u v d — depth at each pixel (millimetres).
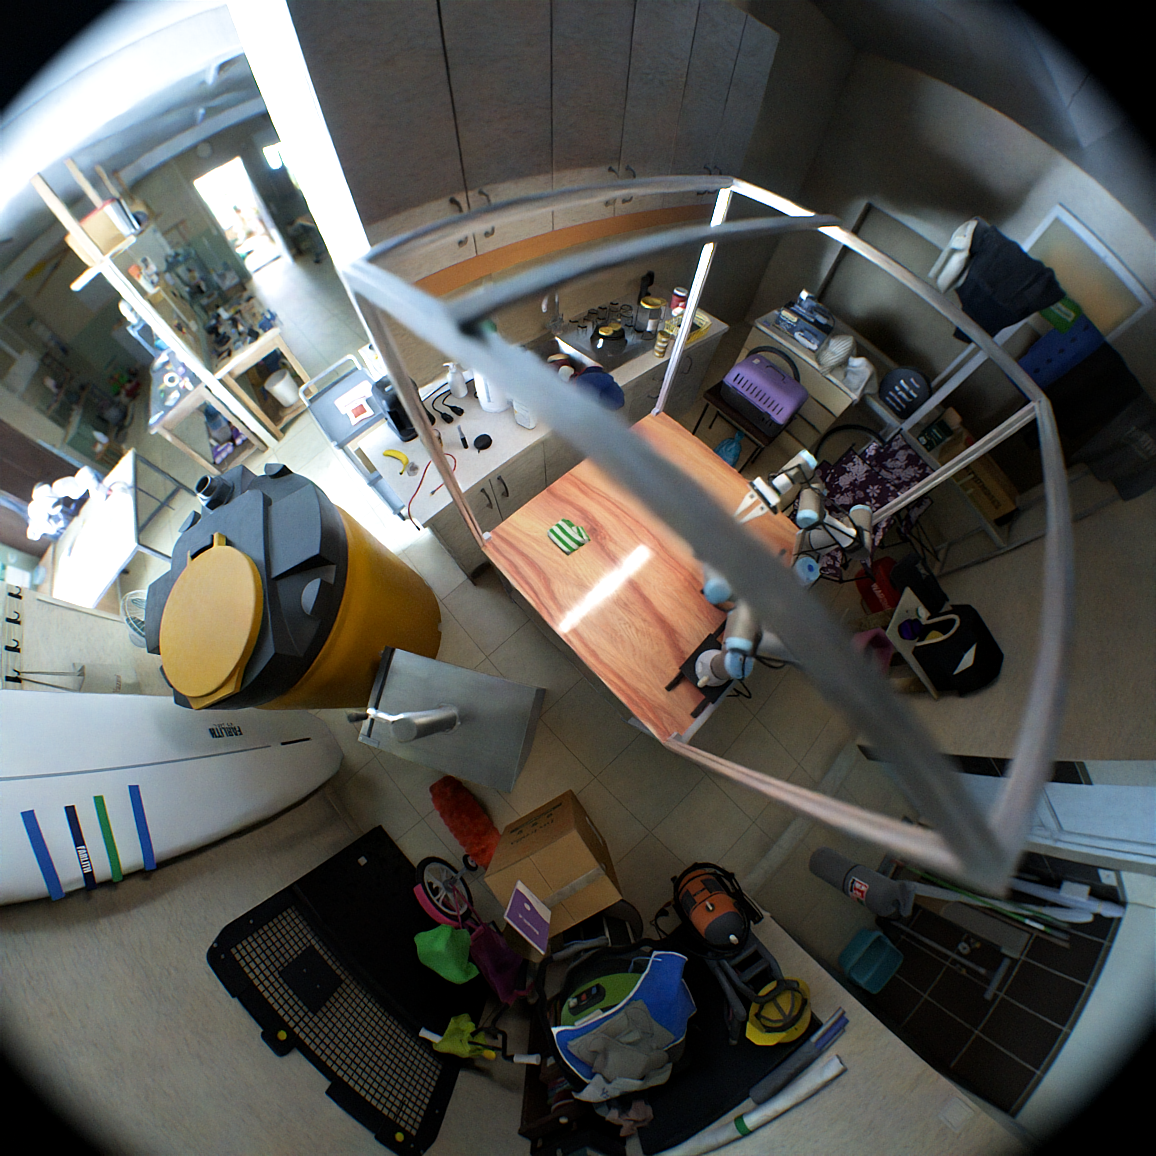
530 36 284
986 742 944
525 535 1281
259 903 786
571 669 1967
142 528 2025
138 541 1387
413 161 456
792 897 1506
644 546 1274
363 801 1689
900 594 1779
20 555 1094
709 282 2181
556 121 518
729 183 554
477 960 1126
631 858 1632
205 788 832
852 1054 419
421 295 276
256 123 1885
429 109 366
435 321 258
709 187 536
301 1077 354
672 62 427
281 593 890
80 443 1948
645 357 1564
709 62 441
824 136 1188
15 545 1040
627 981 842
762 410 1713
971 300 857
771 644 730
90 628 780
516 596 1859
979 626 1116
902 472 1739
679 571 1246
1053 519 243
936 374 2033
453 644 1999
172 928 451
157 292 1027
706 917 1179
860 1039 449
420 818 1679
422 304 280
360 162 395
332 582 971
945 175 824
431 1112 453
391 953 981
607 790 1757
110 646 851
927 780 144
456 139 458
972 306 870
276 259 4197
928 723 1359
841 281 2168
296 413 2482
